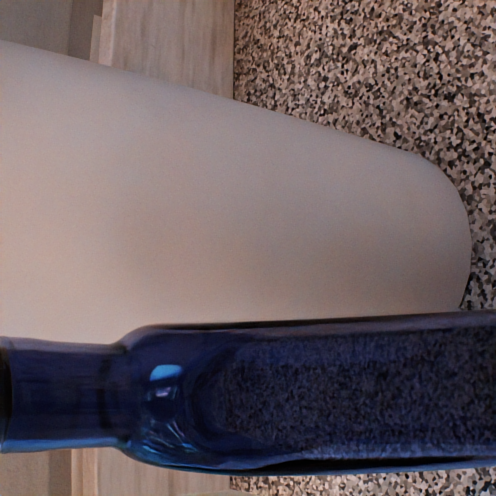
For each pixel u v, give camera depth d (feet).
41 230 0.618
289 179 0.800
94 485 1.203
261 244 0.766
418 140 1.107
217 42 1.491
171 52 1.412
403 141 1.131
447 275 0.973
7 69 0.627
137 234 0.676
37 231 0.616
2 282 0.615
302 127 0.887
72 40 1.356
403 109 1.137
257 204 0.762
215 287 0.750
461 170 1.038
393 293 0.915
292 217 0.792
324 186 0.834
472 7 1.041
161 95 0.749
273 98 1.400
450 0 1.076
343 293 0.862
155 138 0.698
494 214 0.986
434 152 1.080
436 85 1.087
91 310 0.684
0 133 0.593
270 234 0.773
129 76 0.754
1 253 0.601
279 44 1.403
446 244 0.967
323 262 0.827
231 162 0.752
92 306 0.681
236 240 0.746
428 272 0.946
